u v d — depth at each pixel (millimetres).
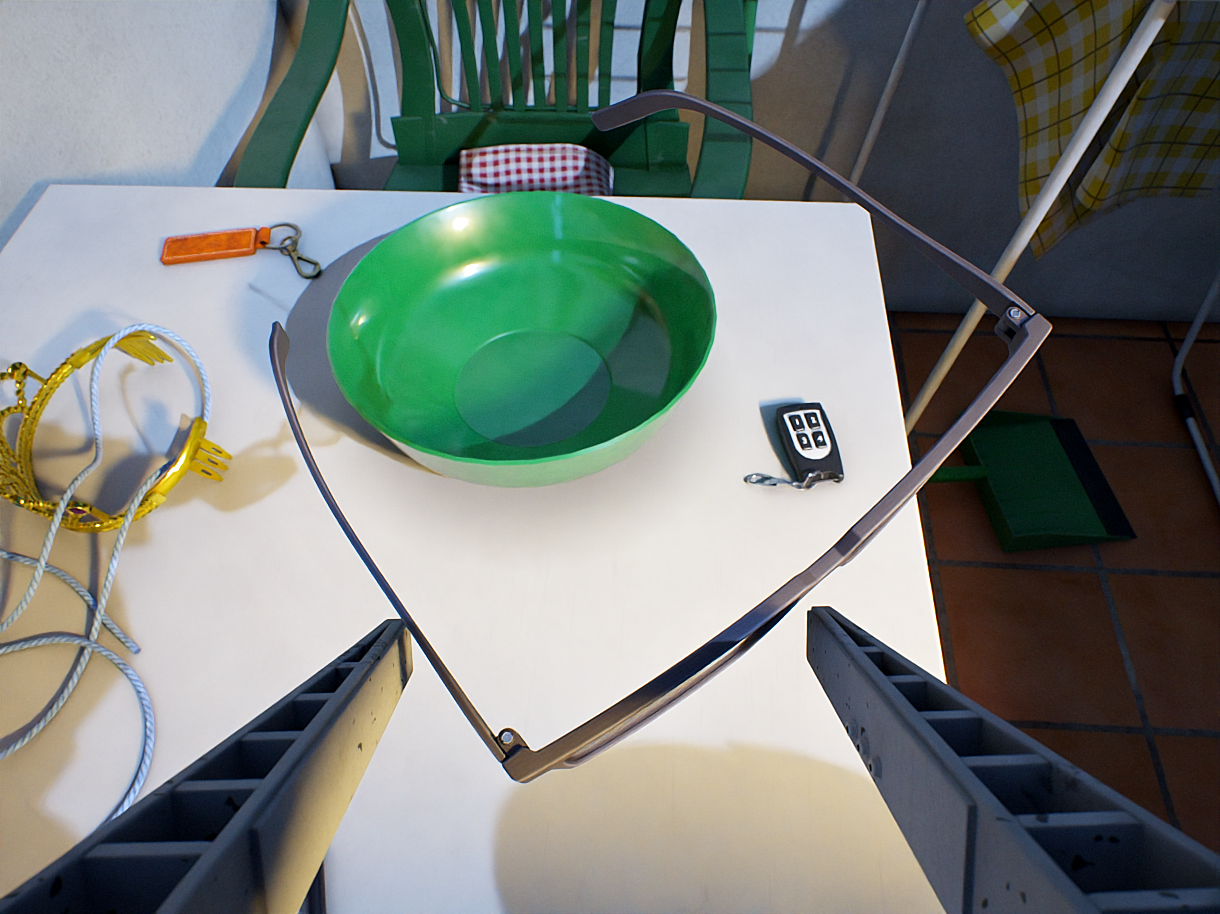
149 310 664
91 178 879
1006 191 1450
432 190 1250
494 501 555
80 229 723
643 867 426
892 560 525
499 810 444
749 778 451
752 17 1189
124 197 747
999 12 906
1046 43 919
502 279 641
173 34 1010
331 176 1500
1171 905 81
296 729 139
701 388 608
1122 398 1537
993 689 1229
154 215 732
